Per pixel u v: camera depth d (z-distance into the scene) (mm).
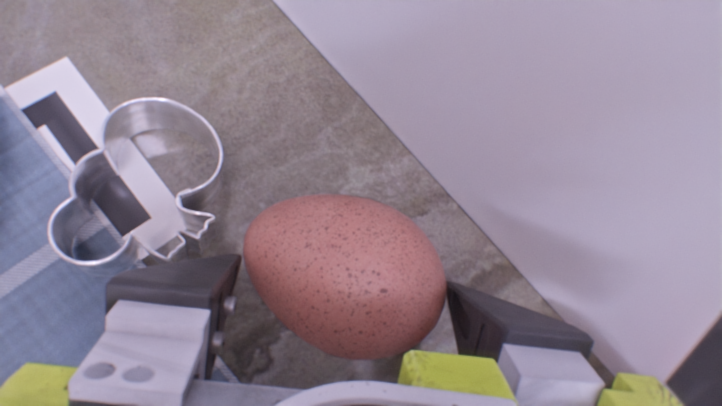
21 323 195
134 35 241
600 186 165
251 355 209
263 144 237
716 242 144
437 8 172
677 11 113
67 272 203
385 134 250
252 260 183
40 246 204
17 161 212
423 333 181
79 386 104
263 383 206
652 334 193
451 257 237
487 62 170
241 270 218
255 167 233
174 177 225
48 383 118
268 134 239
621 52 130
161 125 226
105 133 199
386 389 103
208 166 229
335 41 237
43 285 200
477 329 160
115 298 128
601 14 128
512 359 134
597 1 126
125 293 128
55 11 238
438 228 240
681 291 167
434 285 178
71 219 196
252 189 229
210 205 224
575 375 132
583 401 132
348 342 173
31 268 201
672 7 114
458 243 239
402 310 170
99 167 204
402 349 182
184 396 110
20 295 197
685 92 124
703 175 134
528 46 152
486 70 172
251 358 208
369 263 167
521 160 188
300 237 174
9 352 191
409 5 182
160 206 220
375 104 246
